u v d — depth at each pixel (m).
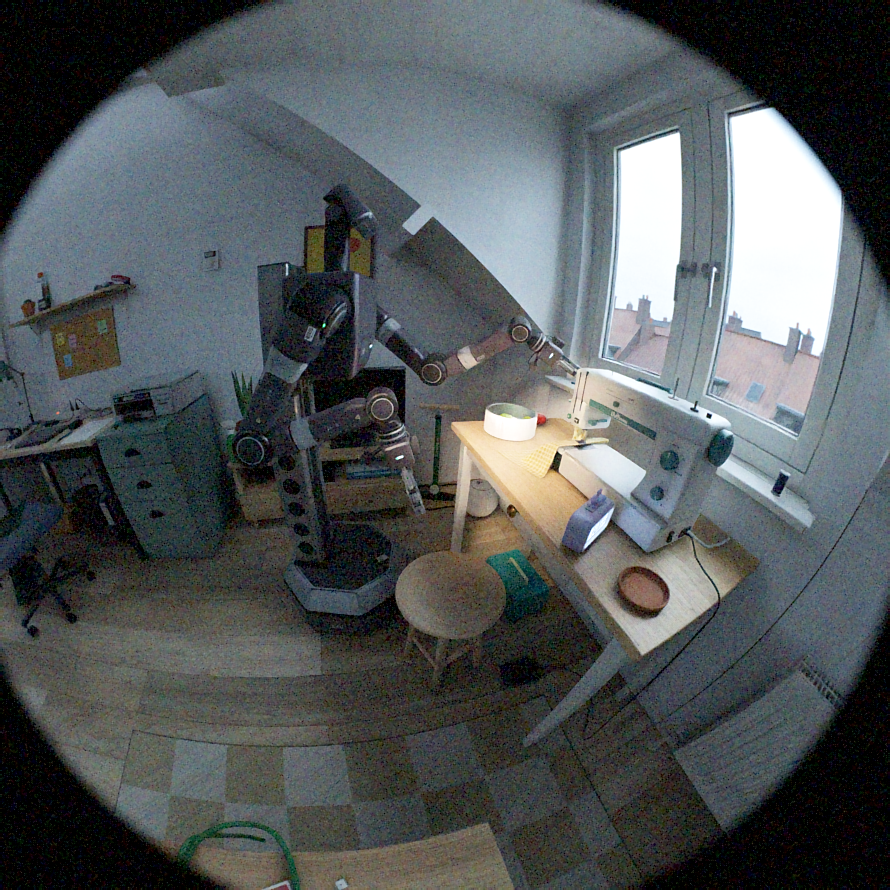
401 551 1.237
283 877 0.171
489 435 1.024
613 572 0.485
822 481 0.327
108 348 1.141
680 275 0.663
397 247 1.170
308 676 0.894
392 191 0.894
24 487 0.985
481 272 1.111
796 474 0.418
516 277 1.079
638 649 0.340
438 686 0.857
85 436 0.888
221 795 0.432
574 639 1.066
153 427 0.994
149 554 1.219
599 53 0.385
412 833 0.446
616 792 0.493
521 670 0.925
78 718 0.413
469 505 1.698
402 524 1.729
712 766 0.353
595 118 0.660
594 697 0.825
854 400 0.247
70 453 0.862
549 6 0.260
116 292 0.981
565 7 0.251
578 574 0.487
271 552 1.438
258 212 1.142
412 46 0.477
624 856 0.300
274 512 1.514
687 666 0.626
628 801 0.454
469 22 0.362
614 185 0.782
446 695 0.878
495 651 1.041
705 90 0.294
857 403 0.241
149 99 0.558
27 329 0.828
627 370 0.960
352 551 1.165
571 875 0.290
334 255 0.683
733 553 0.489
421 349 1.002
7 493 0.827
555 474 0.805
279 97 0.547
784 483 0.395
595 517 0.509
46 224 0.630
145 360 1.270
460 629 0.685
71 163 0.536
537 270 1.082
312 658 0.963
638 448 0.887
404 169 0.802
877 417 0.202
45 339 0.922
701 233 0.547
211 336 1.354
